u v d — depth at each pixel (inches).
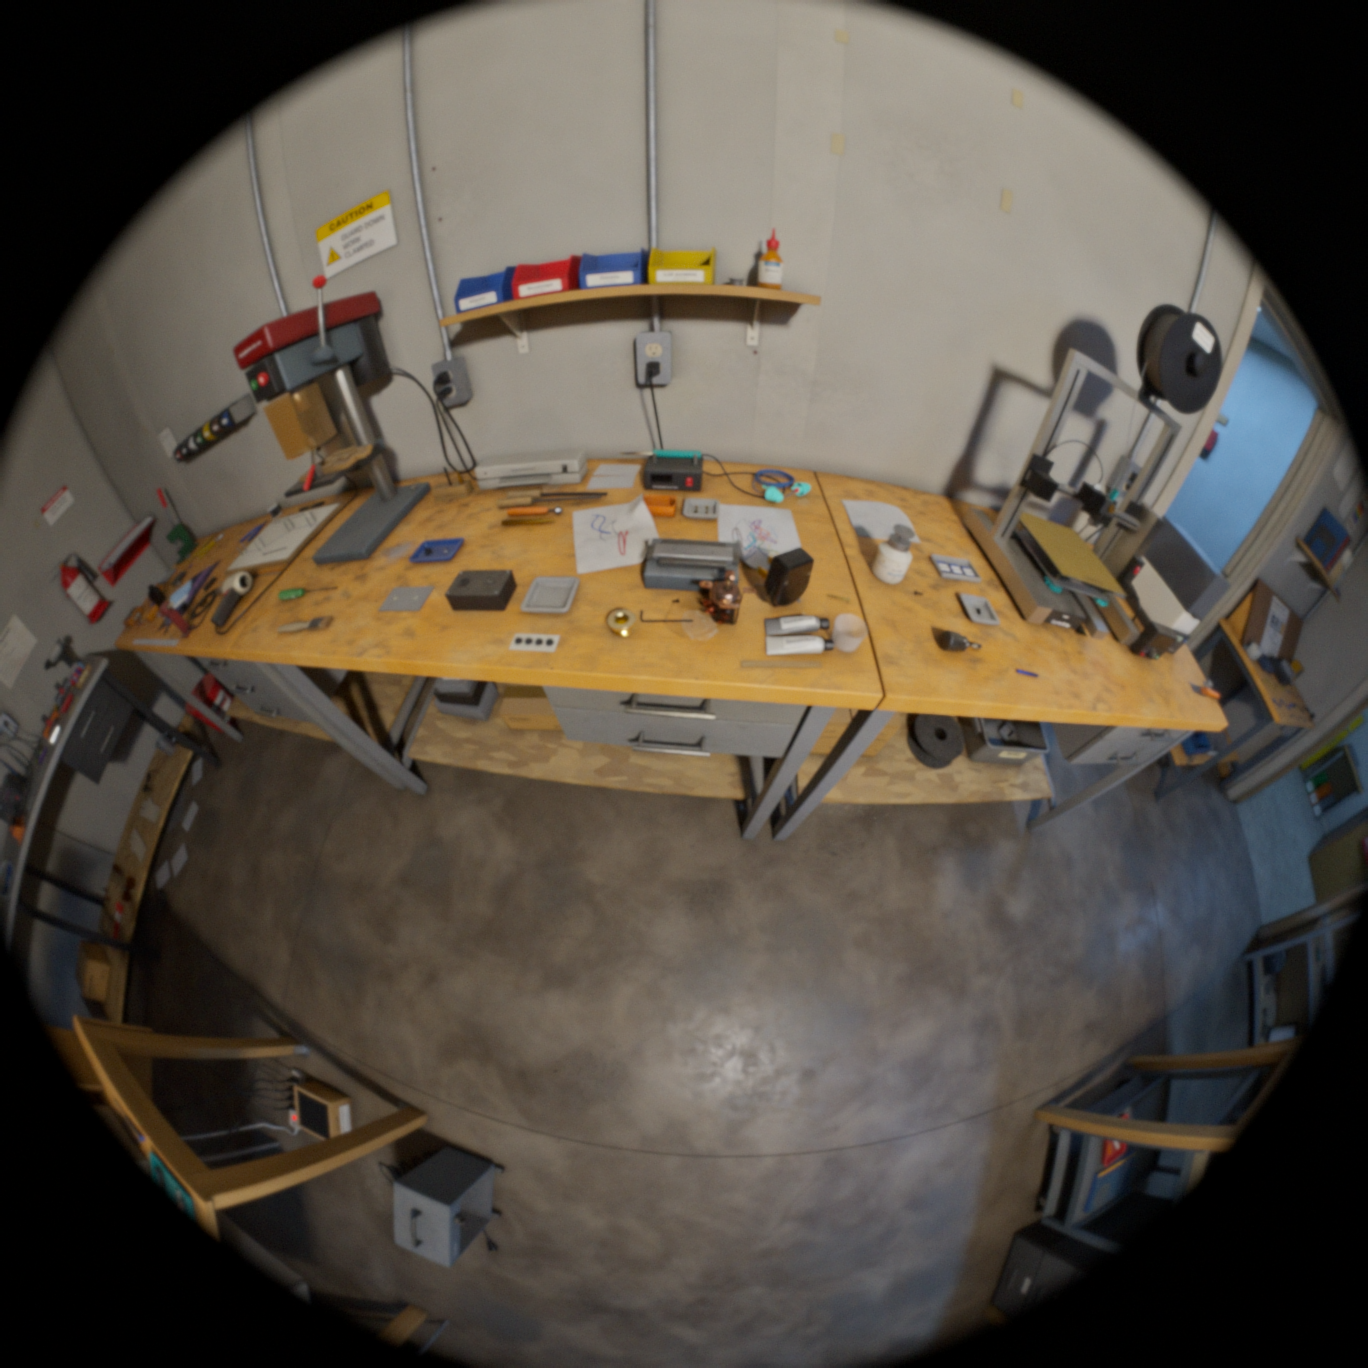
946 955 38.54
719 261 20.21
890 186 12.21
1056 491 20.26
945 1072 29.14
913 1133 24.75
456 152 10.24
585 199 15.85
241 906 37.19
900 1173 21.33
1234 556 25.48
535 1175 23.18
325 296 18.13
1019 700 19.30
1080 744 26.93
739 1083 31.73
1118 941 33.32
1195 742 43.44
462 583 22.67
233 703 52.48
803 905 44.26
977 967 36.82
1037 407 23.45
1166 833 41.60
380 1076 27.92
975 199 10.56
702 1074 32.57
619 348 26.95
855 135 9.18
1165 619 21.12
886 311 21.24
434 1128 25.06
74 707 17.79
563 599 23.50
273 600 25.73
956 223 13.01
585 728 28.93
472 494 32.85
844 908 43.69
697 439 33.83
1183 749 42.98
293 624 22.99
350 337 19.15
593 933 42.53
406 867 45.62
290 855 44.03
